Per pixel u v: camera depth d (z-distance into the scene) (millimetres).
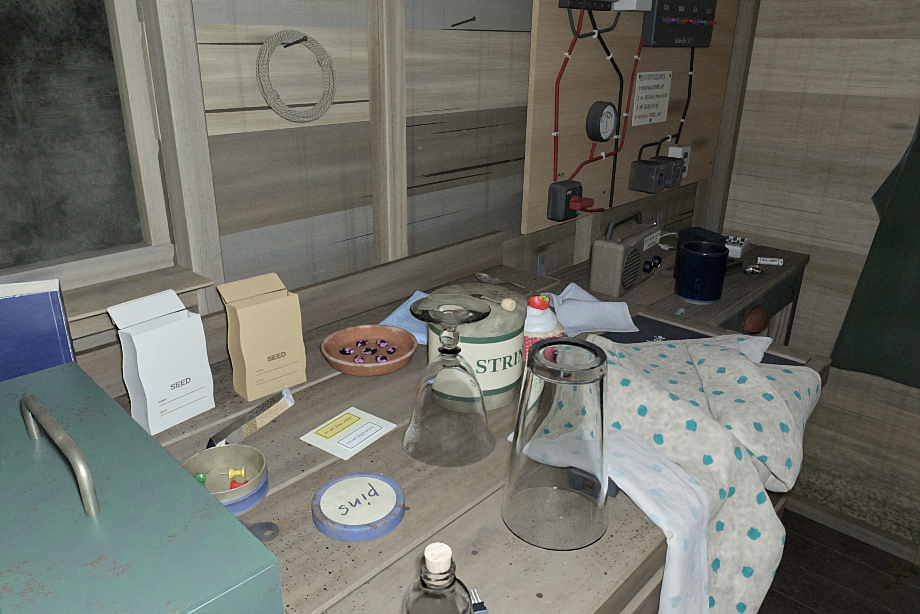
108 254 754
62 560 320
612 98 1309
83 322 699
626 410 671
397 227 993
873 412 1705
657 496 564
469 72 1074
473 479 603
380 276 972
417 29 973
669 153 1544
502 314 682
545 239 1358
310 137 888
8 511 352
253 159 836
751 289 1255
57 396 465
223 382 767
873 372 1540
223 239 834
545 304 817
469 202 1156
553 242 1383
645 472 585
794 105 1644
